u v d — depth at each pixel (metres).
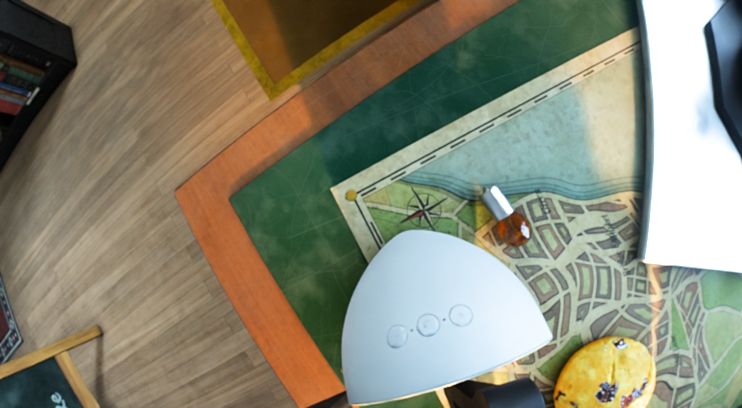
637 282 0.193
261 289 0.235
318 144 0.234
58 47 0.983
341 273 0.225
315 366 0.225
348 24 0.894
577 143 0.207
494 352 0.109
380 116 0.229
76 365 0.975
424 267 0.143
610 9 0.209
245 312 0.235
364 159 0.229
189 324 0.904
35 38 0.864
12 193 1.103
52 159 1.057
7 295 1.079
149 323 0.927
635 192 0.198
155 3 1.025
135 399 0.921
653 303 0.190
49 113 1.084
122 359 0.937
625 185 0.200
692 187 0.181
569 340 0.198
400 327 0.124
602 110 0.206
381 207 0.224
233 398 0.867
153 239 0.943
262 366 0.861
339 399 0.140
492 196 0.198
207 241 0.244
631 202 0.198
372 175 0.227
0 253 1.103
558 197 0.207
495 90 0.219
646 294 0.191
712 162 0.179
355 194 0.226
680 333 0.183
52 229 1.031
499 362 0.106
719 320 0.177
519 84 0.217
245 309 0.236
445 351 0.111
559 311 0.201
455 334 0.114
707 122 0.181
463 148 0.219
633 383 0.164
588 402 0.169
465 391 0.118
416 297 0.130
